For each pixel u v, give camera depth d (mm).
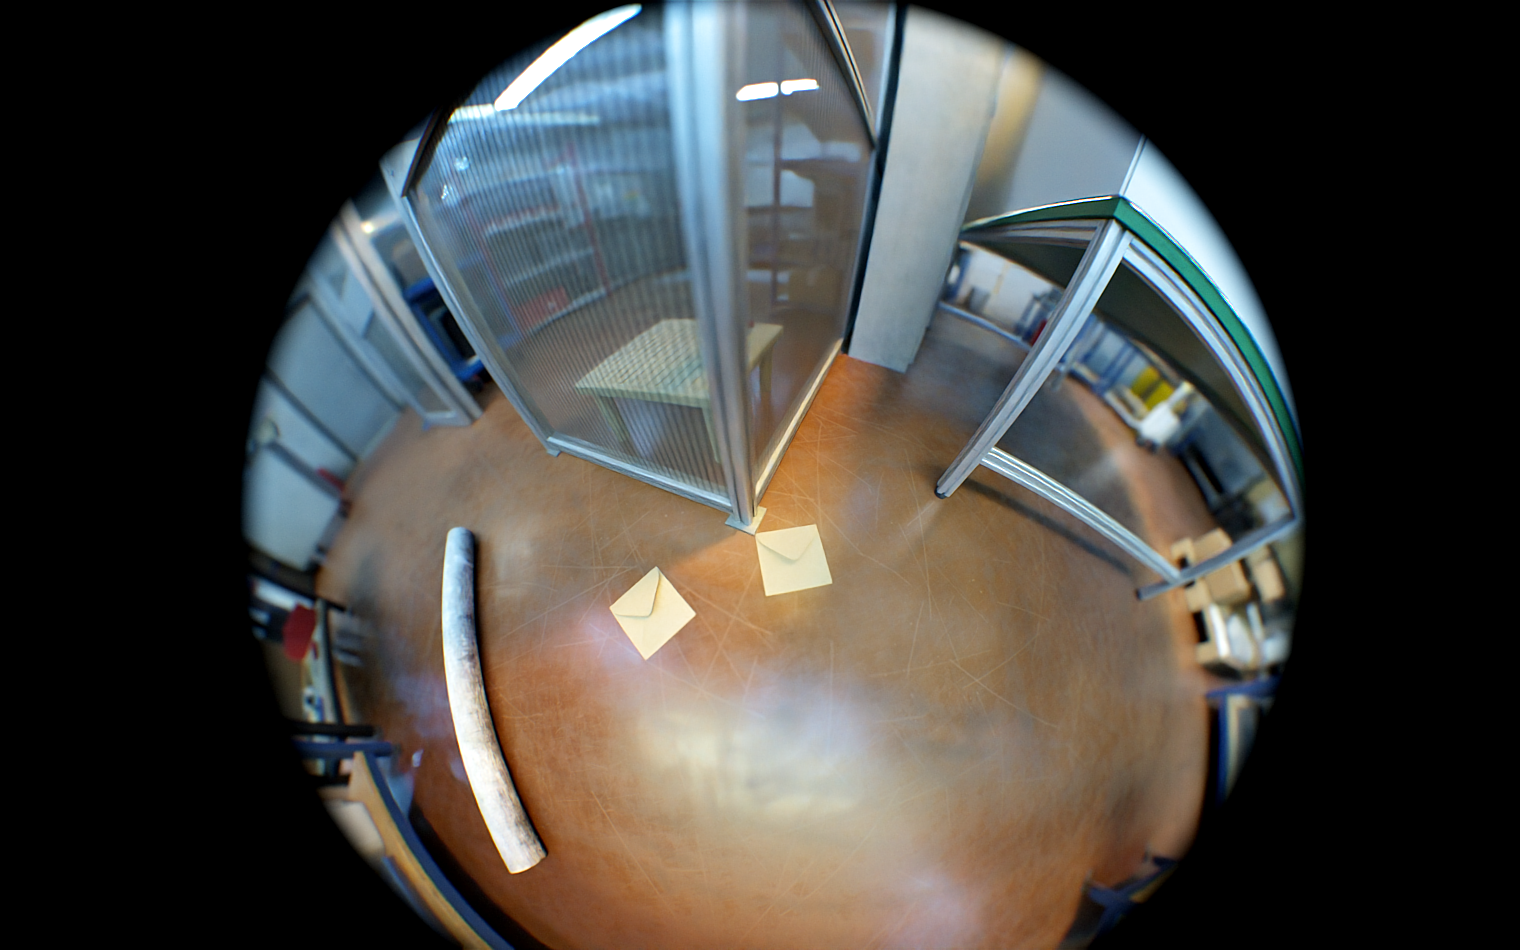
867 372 1062
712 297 218
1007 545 631
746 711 438
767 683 468
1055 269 530
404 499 670
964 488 734
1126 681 354
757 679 472
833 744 404
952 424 905
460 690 298
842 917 178
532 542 599
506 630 466
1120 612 482
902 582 579
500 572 543
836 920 174
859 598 560
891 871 237
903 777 357
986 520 674
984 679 449
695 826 304
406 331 390
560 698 409
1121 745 250
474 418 955
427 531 587
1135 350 952
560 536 614
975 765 347
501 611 488
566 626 495
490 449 817
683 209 138
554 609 512
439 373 642
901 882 216
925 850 255
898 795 336
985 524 667
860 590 570
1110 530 428
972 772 340
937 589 568
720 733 413
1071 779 258
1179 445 1411
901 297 804
